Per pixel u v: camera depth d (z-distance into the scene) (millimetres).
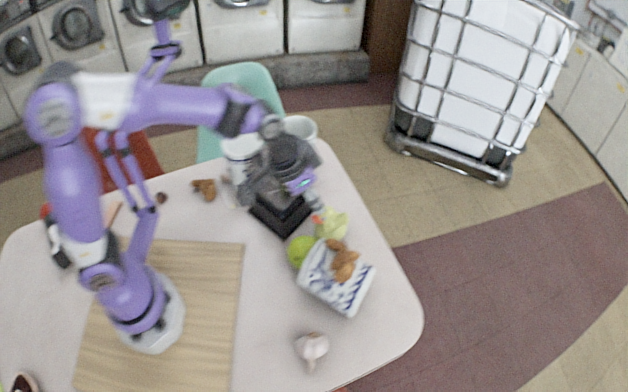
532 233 1622
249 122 333
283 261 618
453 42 1364
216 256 601
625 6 1684
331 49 2389
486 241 1573
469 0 1162
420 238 1571
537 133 2393
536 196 1837
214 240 639
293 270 607
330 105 2304
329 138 2045
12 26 1232
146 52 1934
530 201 1800
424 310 1317
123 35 1770
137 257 487
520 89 1363
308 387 466
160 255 591
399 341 521
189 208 689
